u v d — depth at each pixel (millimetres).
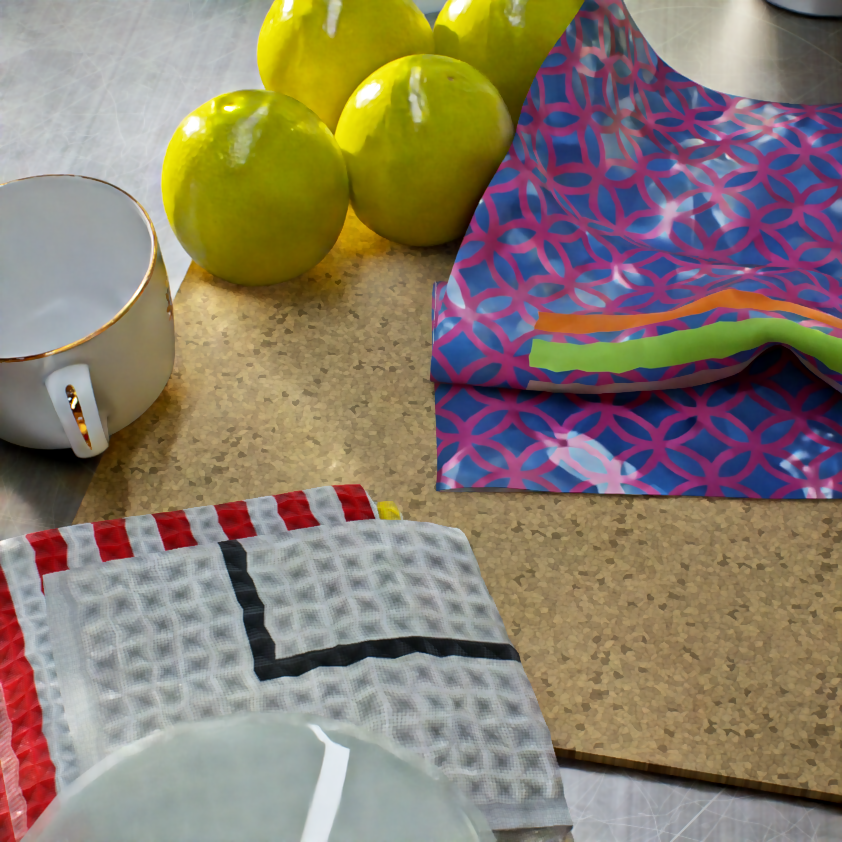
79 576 554
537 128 722
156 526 580
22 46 836
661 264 701
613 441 650
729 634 589
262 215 664
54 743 527
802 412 662
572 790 549
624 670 577
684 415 659
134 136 787
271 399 663
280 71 740
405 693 530
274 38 740
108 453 641
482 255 679
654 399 664
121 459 639
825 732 561
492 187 689
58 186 650
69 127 791
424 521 621
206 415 656
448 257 725
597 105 742
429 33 754
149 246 644
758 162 758
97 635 541
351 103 701
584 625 590
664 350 649
